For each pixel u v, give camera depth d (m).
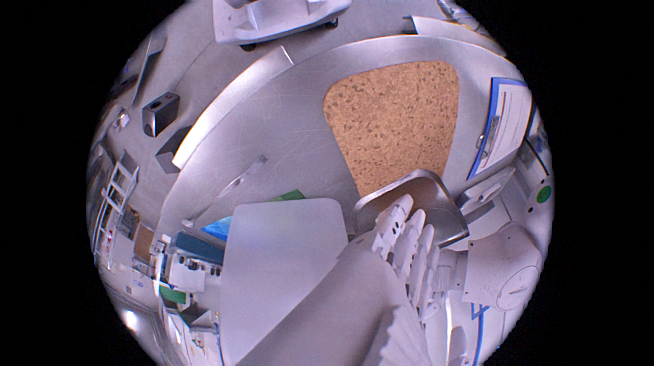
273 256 0.340
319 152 0.135
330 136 0.122
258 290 0.636
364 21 0.357
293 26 0.268
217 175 0.141
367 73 0.073
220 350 0.390
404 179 0.168
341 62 0.069
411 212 0.138
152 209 1.579
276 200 0.191
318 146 0.129
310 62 0.069
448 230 0.105
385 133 0.116
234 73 0.570
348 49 0.061
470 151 0.133
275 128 0.109
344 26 0.404
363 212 0.191
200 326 0.485
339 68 0.073
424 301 0.054
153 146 0.721
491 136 0.095
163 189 1.236
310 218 0.242
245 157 0.129
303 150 0.132
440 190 0.130
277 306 0.267
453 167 0.163
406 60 0.061
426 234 0.091
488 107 0.065
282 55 0.104
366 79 0.077
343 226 0.287
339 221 0.265
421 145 0.127
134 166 0.737
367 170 0.155
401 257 0.059
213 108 0.136
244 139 0.112
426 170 0.148
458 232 0.097
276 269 0.487
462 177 0.187
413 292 0.050
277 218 0.233
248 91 0.132
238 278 0.737
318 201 0.204
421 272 0.064
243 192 0.172
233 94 0.130
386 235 0.055
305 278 0.581
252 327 0.485
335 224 0.274
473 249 0.083
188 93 0.544
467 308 0.195
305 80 0.080
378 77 0.075
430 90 0.076
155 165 0.901
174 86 0.435
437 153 0.136
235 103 0.141
